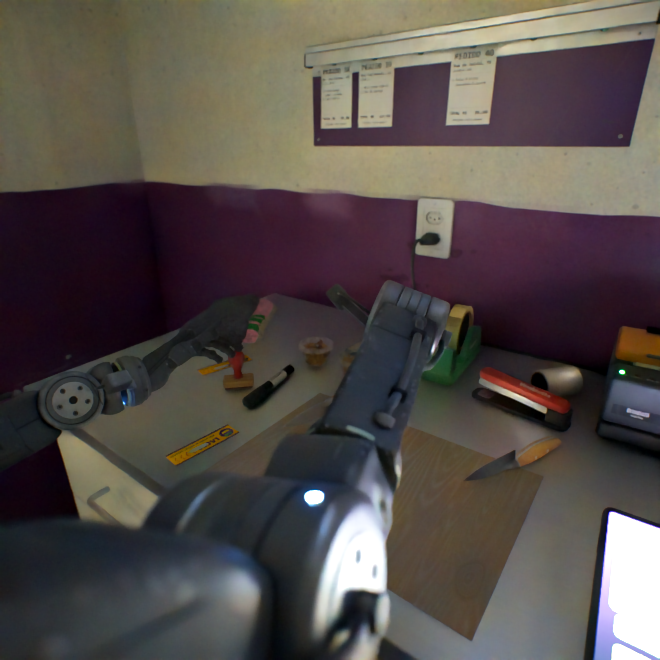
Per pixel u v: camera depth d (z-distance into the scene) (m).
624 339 0.636
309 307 1.129
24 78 1.131
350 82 0.920
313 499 0.177
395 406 0.291
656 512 0.498
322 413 0.667
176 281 1.521
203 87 1.171
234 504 0.182
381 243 1.001
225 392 0.745
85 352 1.420
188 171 1.310
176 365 0.586
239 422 0.664
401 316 0.390
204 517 0.178
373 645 0.196
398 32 0.812
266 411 0.692
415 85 0.845
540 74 0.723
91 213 1.339
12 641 0.072
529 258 0.825
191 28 1.132
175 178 1.355
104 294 1.428
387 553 0.449
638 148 0.681
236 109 1.128
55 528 0.123
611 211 0.727
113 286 1.447
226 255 1.325
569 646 0.366
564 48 0.693
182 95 1.227
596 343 0.802
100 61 1.264
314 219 1.091
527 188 0.790
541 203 0.785
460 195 0.864
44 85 1.169
